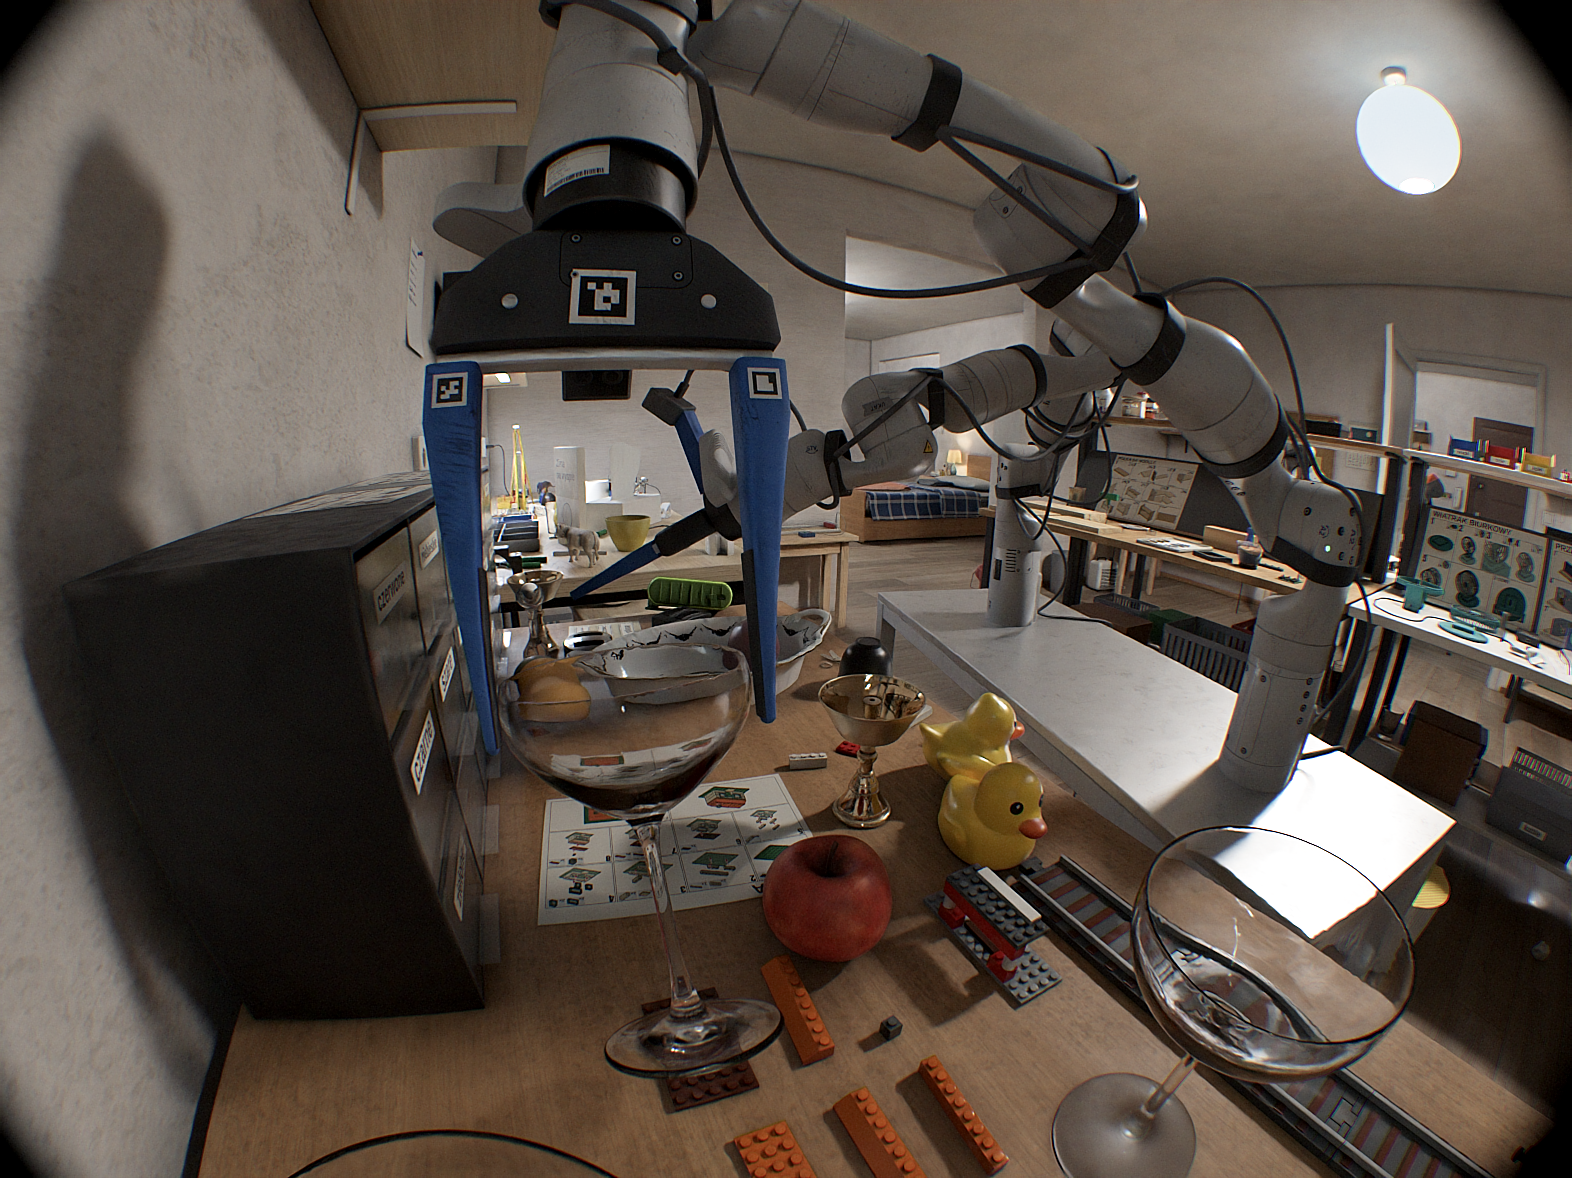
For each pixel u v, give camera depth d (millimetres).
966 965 278
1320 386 2956
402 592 239
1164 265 3373
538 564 1090
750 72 236
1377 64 717
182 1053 139
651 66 179
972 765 420
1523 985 448
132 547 193
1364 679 2269
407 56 364
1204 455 414
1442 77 569
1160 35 1105
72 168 90
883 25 1397
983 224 337
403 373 845
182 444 240
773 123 2184
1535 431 1503
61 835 114
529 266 181
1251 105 1279
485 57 404
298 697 171
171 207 177
